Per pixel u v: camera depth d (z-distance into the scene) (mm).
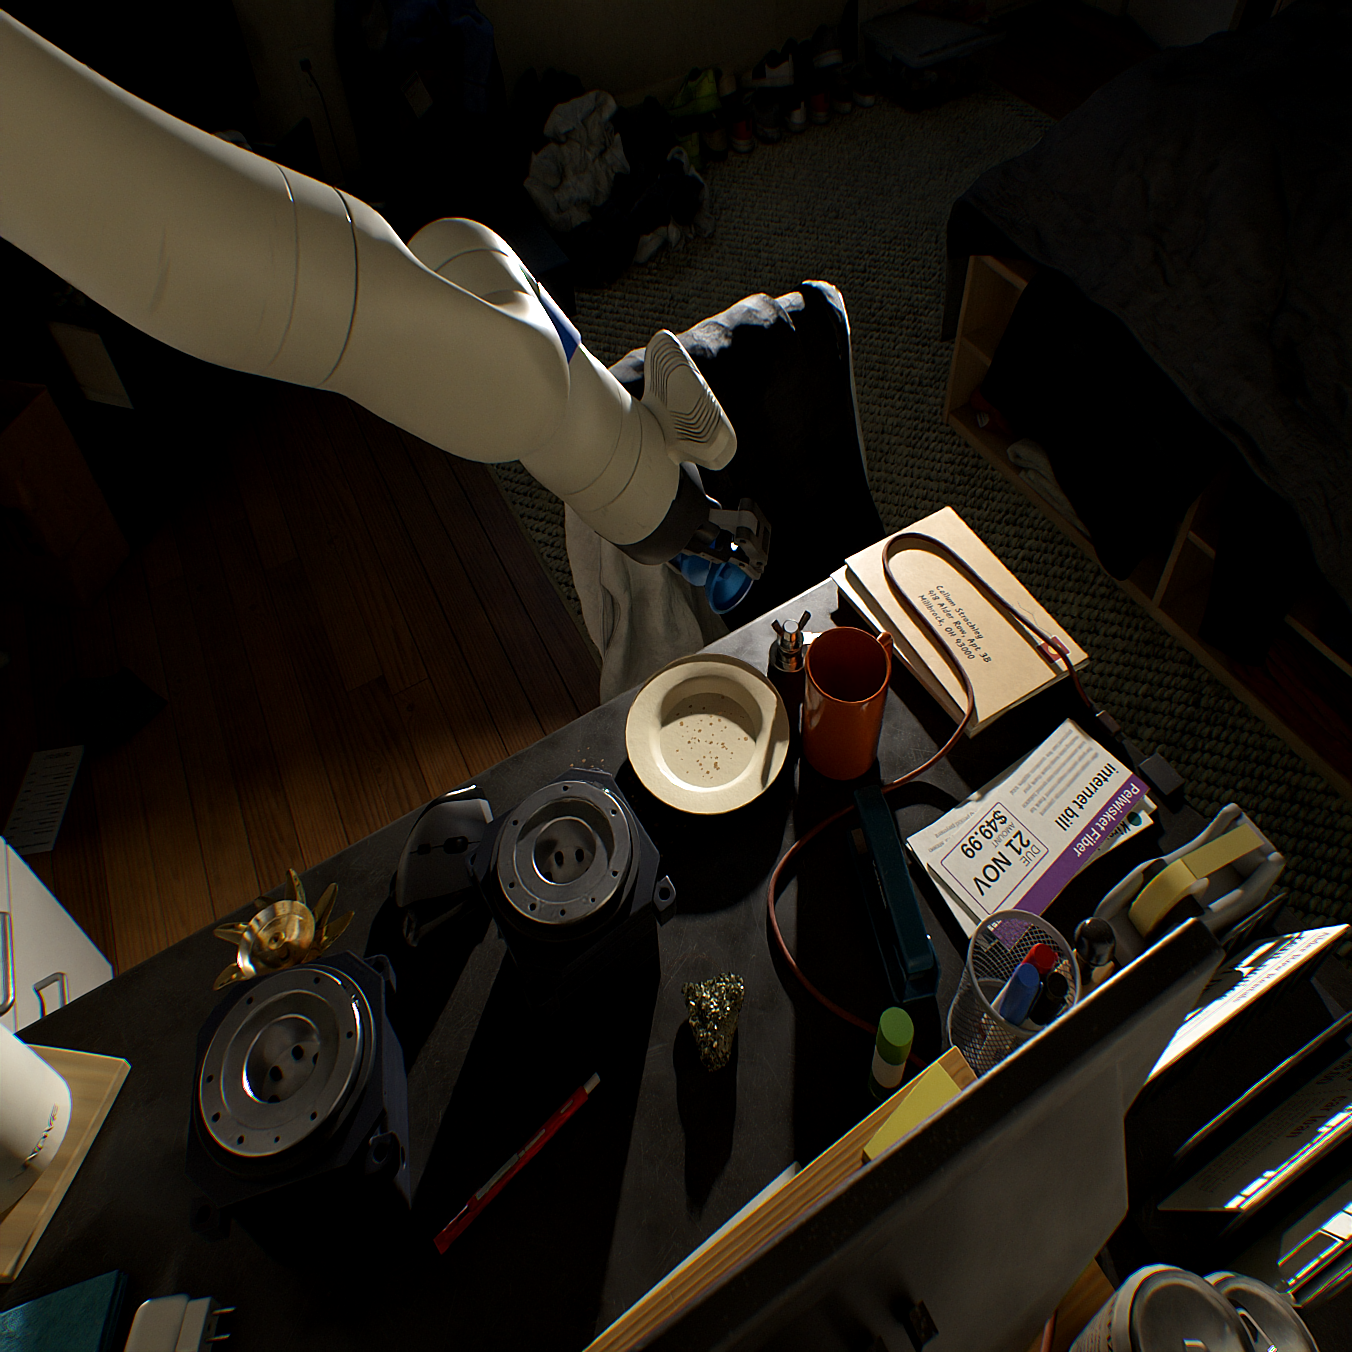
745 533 666
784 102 3413
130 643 2069
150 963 811
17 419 1908
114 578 2186
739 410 1205
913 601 1012
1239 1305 548
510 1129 728
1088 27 3945
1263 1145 670
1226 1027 713
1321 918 1651
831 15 3642
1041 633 971
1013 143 3377
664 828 878
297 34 2740
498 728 1920
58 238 336
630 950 742
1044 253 2005
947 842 855
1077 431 1972
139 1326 642
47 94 322
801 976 788
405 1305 662
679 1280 584
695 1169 709
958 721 939
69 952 1434
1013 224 2061
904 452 2404
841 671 918
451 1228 679
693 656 977
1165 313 1791
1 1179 680
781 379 1213
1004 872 837
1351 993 781
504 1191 703
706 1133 723
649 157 3215
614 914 682
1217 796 1801
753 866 854
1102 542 1979
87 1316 654
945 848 851
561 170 2941
